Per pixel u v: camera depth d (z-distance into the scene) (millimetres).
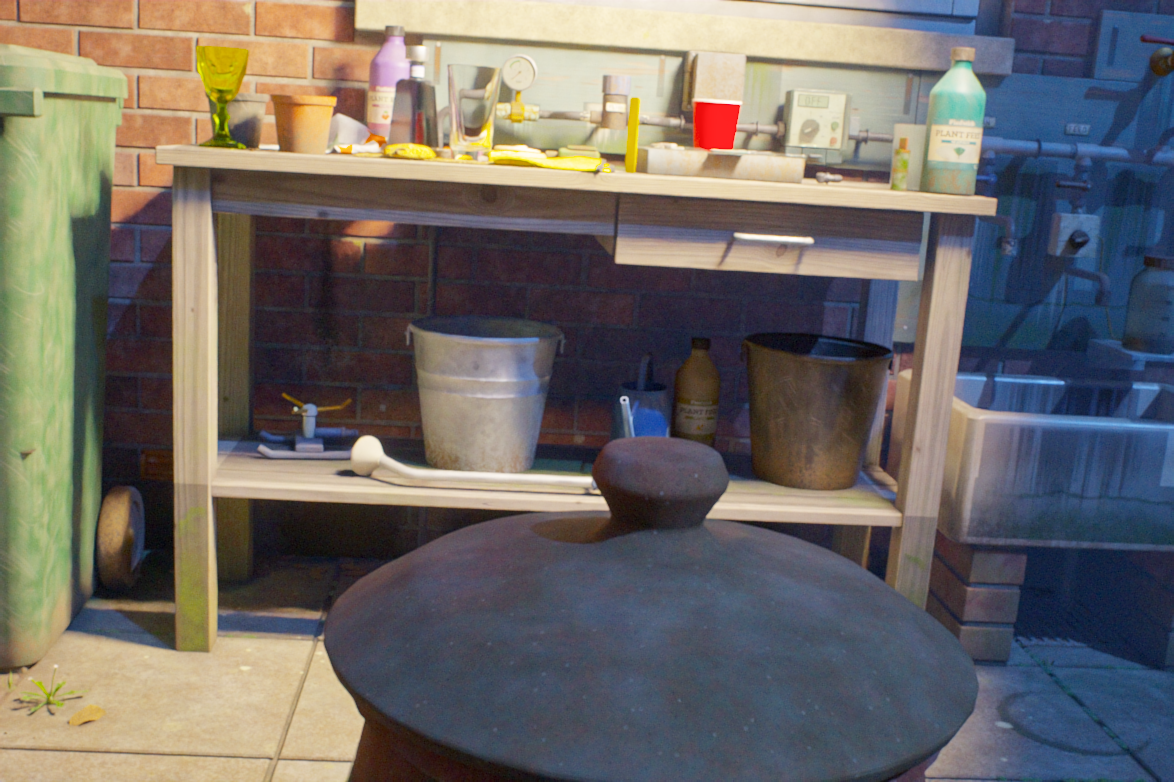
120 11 2480
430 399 2333
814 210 2134
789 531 2812
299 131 2067
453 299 2650
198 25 2497
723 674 495
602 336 2687
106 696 2044
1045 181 2650
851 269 2161
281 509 2731
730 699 487
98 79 2102
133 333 2626
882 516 2265
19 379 1964
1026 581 2875
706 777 463
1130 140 2641
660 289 2672
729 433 2752
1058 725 2172
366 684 521
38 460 2025
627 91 2410
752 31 2526
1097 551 2711
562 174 2059
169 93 2522
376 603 574
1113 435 2294
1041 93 2608
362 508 2737
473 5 2482
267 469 2290
